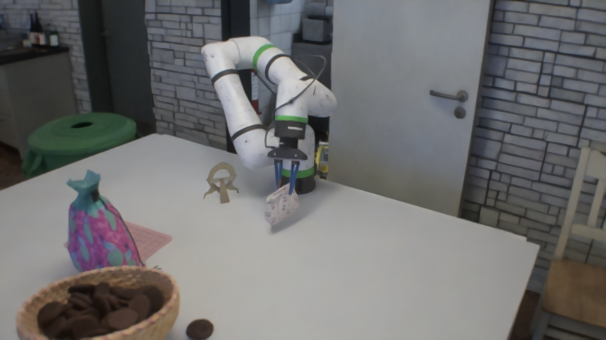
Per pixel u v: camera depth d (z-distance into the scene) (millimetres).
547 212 2228
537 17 1936
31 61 3753
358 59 2379
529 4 1940
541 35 1954
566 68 1943
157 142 2301
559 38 1918
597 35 1838
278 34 3885
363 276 1336
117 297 1127
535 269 2332
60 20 3970
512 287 1285
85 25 3819
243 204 1724
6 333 1071
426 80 2155
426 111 2206
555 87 2013
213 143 3373
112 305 1068
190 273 1335
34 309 1030
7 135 3942
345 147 2619
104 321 1023
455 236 1536
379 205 1731
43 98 3937
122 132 2419
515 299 1236
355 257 1423
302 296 1252
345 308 1209
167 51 3300
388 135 2398
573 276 1754
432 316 1180
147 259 1392
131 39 3796
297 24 4075
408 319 1171
